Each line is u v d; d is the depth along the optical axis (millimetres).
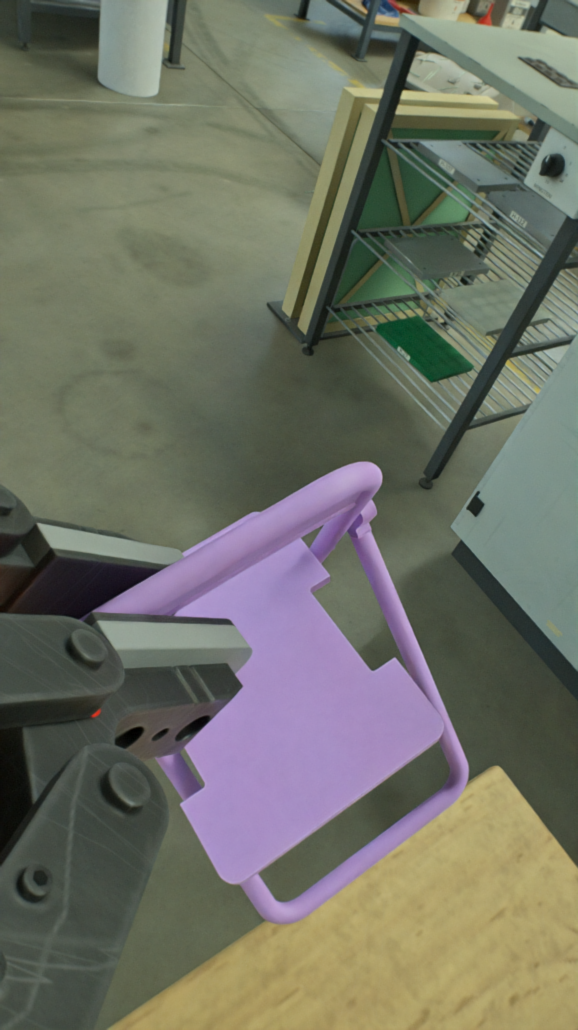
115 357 1708
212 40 3482
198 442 1589
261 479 1563
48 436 1484
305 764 150
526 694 1364
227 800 147
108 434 1533
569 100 1229
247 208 2399
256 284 2093
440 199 1842
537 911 238
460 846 245
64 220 2053
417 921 226
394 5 4024
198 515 1448
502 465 1296
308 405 1778
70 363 1652
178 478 1501
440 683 1329
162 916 962
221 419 1659
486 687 1350
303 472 1612
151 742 102
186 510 1448
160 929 952
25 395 1546
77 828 62
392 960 216
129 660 95
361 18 3806
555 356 2272
